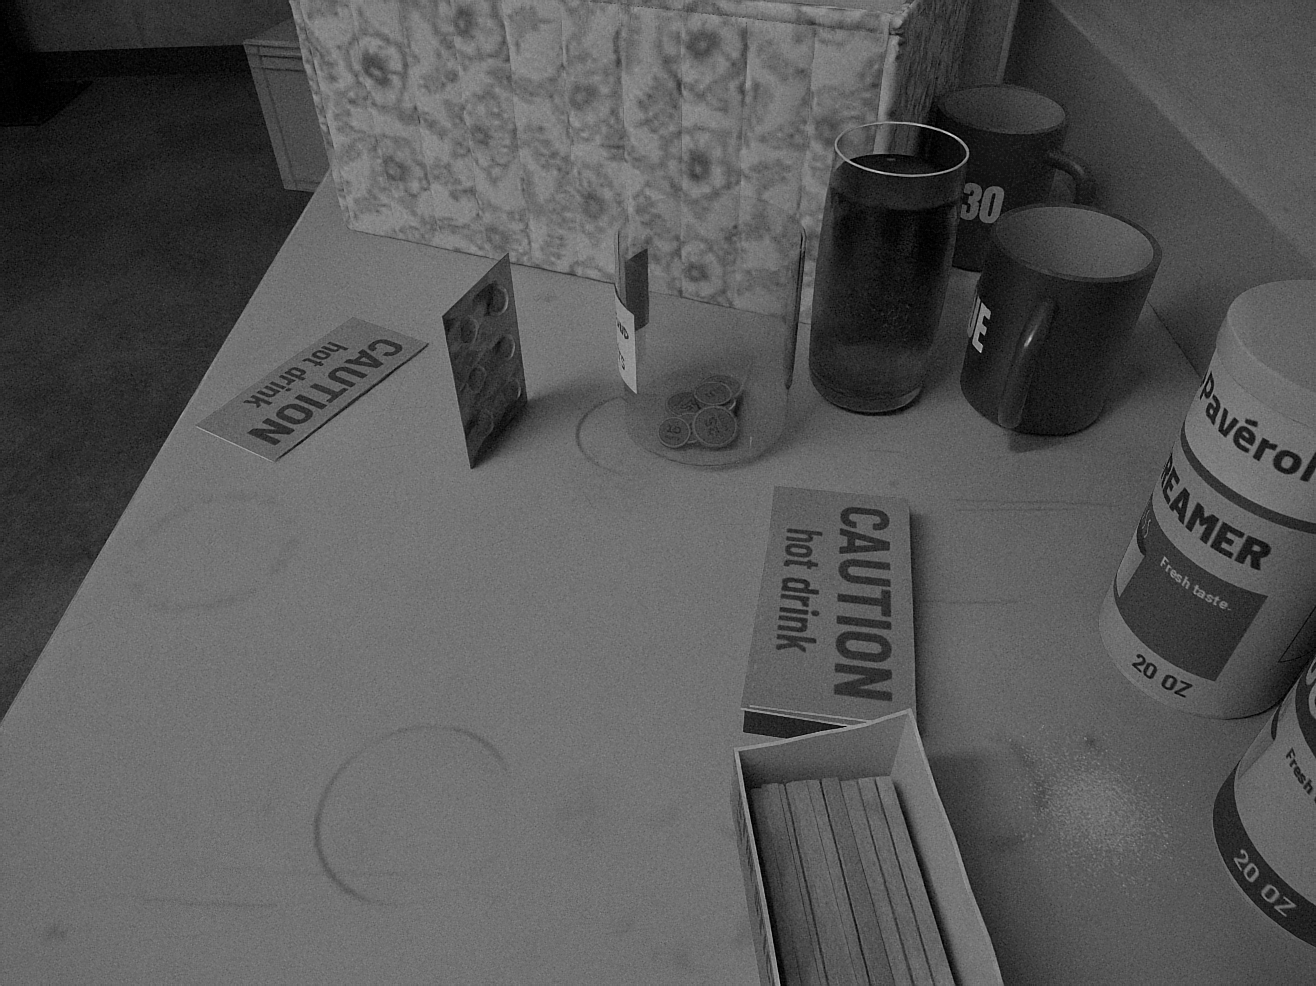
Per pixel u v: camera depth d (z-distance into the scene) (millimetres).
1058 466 489
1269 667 351
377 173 650
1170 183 569
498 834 348
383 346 580
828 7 472
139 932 323
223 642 416
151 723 386
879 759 343
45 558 1717
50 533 1765
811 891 306
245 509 479
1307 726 286
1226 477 317
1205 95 573
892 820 324
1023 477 483
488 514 472
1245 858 318
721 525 463
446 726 383
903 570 413
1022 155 573
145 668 407
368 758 372
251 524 471
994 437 507
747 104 517
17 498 1839
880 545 425
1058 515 463
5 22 3259
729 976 310
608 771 366
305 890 334
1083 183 564
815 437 510
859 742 334
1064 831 343
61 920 327
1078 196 569
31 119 3268
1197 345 542
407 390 549
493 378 494
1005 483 480
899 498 447
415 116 610
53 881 337
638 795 358
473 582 439
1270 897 311
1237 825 321
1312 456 292
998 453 497
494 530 464
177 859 343
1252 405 301
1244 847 318
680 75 523
